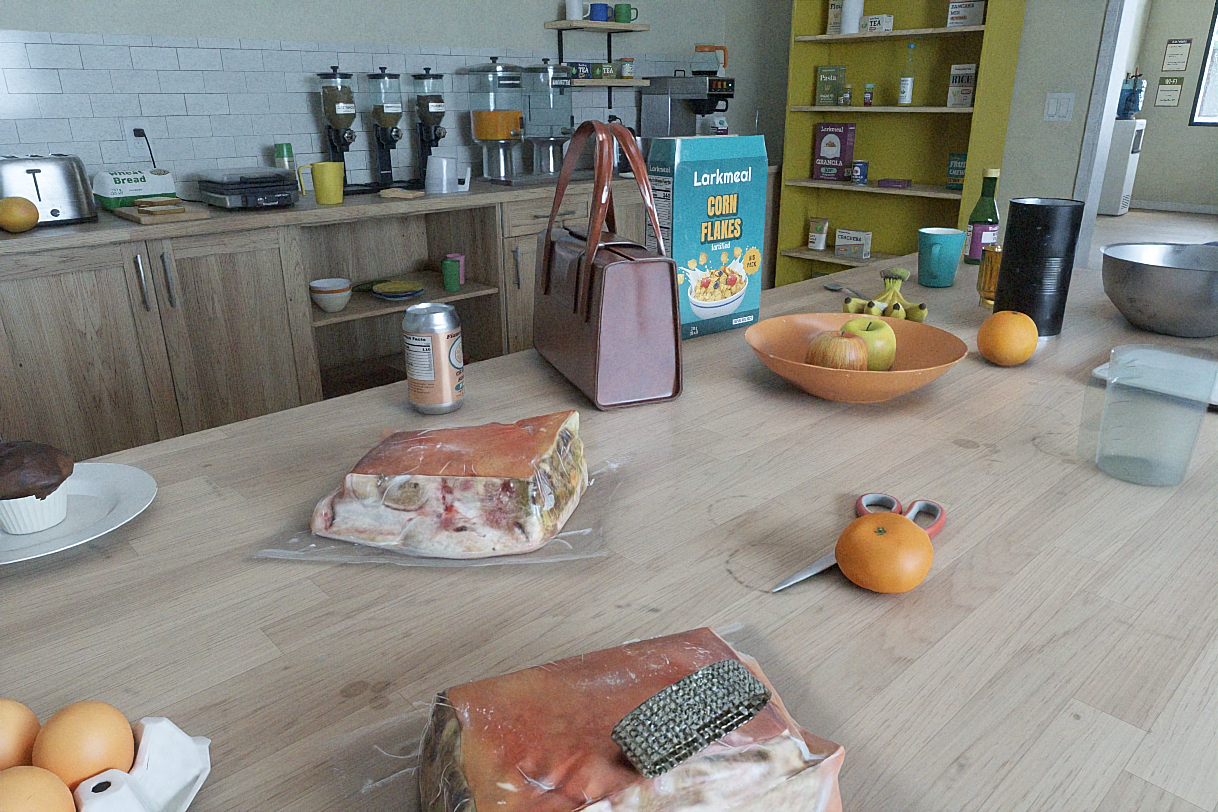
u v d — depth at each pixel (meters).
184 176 3.061
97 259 2.432
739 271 1.313
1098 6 3.437
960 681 0.537
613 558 0.682
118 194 2.757
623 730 0.382
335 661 0.560
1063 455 0.870
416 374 0.972
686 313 1.270
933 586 0.641
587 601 0.624
